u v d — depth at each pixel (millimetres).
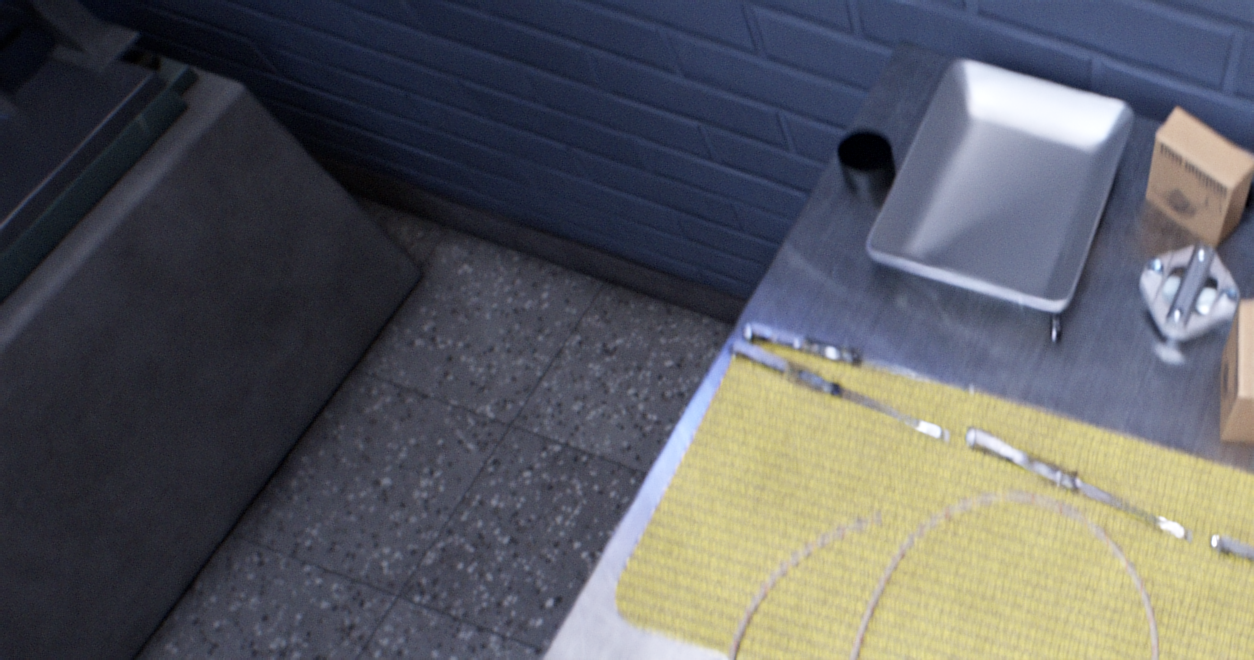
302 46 1389
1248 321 650
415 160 1584
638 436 1624
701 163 1313
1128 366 711
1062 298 703
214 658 1443
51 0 1181
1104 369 709
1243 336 646
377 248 1599
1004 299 726
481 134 1440
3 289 1159
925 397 686
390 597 1495
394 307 1669
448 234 1749
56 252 1195
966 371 700
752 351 674
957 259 733
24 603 1263
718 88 1160
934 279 728
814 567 633
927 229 742
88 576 1329
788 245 731
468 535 1540
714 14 1050
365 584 1500
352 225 1541
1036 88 773
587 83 1239
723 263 1543
